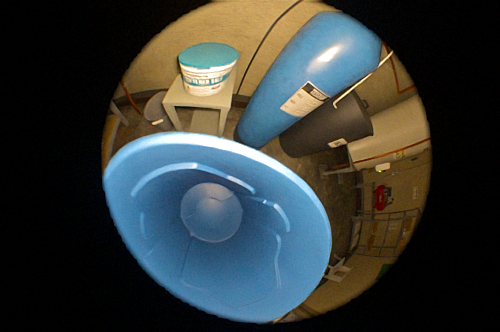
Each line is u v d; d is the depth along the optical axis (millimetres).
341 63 181
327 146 807
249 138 763
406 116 359
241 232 711
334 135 667
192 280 181
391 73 272
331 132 667
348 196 1721
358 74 192
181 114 770
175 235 390
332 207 1404
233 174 325
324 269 177
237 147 154
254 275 310
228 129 960
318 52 188
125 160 68
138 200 141
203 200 710
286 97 382
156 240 209
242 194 657
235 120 1011
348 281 593
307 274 205
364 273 546
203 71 194
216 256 477
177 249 312
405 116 372
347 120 529
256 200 449
